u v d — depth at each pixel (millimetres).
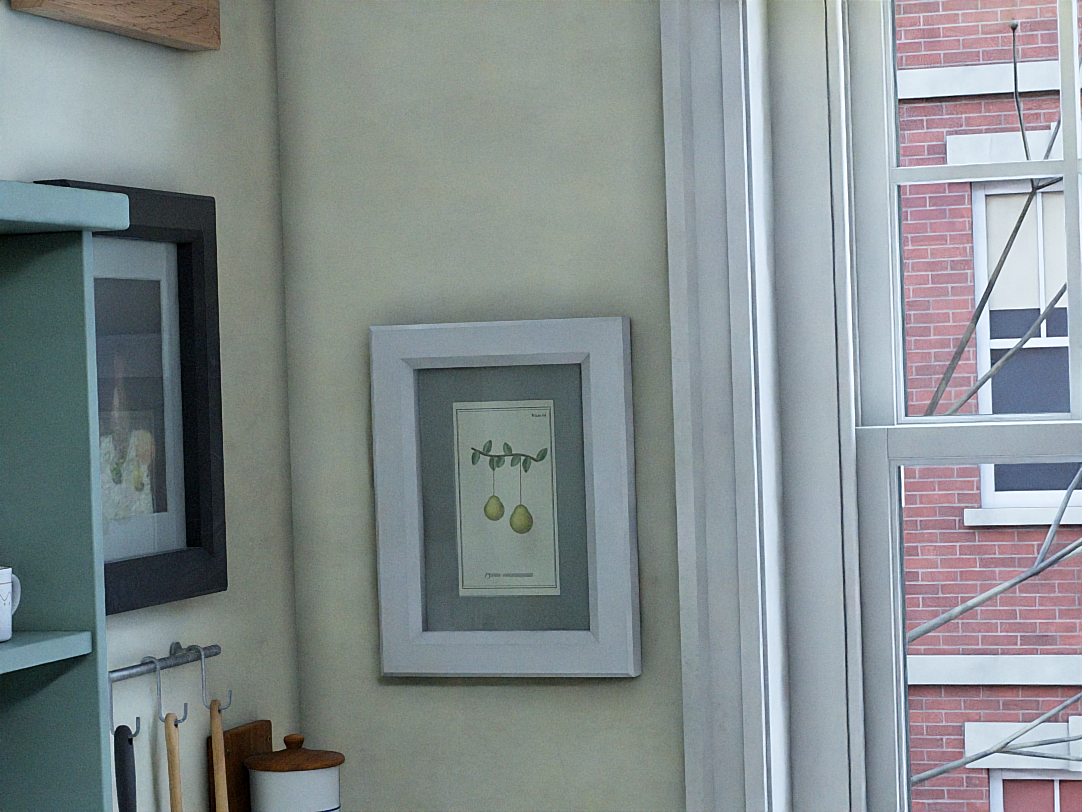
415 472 3085
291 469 3172
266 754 2970
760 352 3005
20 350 2226
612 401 3003
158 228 2752
